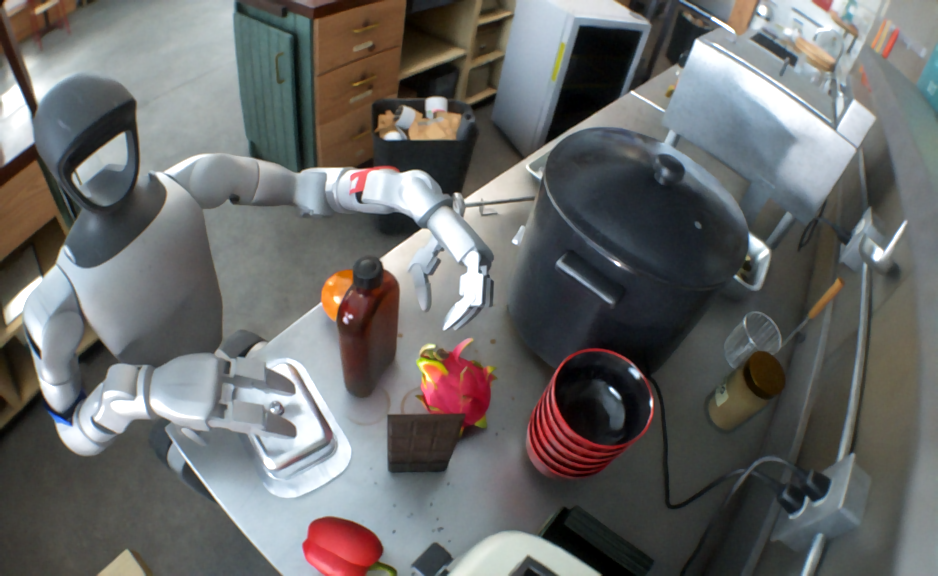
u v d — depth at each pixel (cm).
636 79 317.7
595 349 53.0
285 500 53.2
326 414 60.9
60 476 114.9
